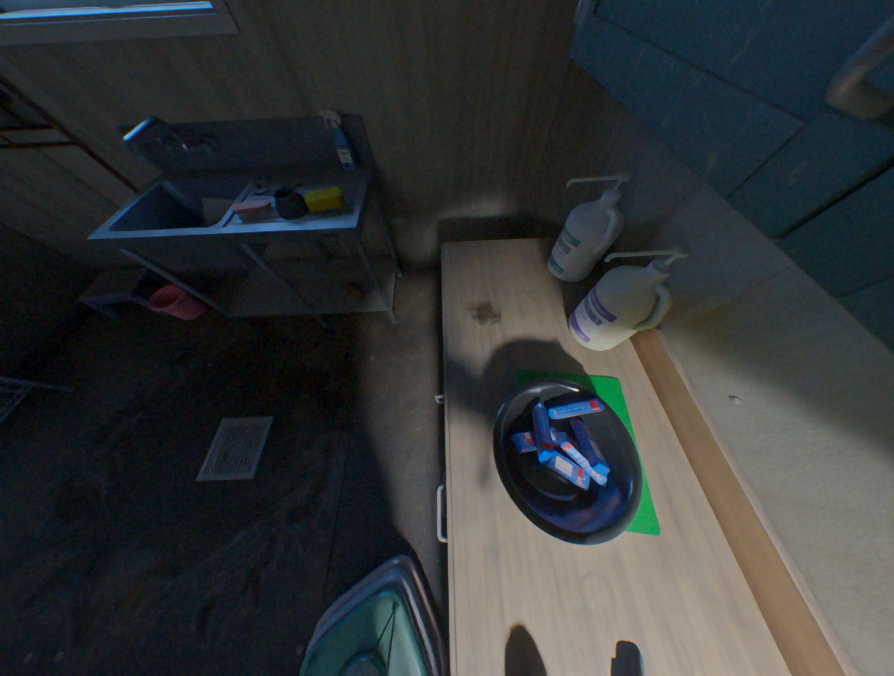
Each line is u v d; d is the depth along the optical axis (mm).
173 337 1767
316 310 1596
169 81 987
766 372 405
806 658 357
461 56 951
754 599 418
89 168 1267
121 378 1610
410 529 1159
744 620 406
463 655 395
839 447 332
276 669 947
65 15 834
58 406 1522
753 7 184
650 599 421
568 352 670
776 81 173
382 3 833
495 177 1378
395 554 1085
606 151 779
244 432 1411
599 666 385
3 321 1528
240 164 1255
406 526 1165
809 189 156
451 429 574
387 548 1125
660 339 585
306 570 1094
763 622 404
